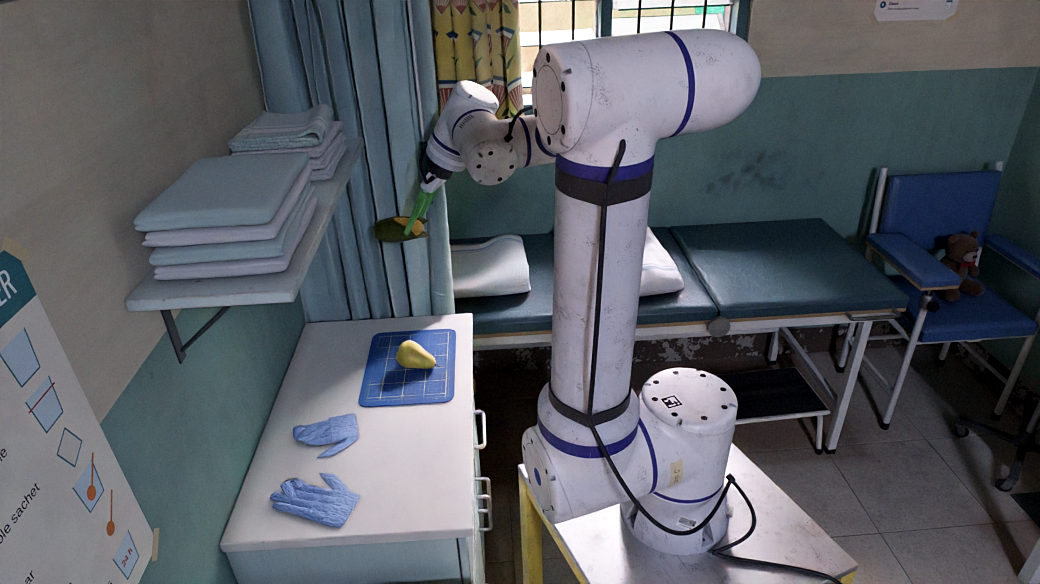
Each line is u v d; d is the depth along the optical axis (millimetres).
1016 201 2523
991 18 2275
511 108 2193
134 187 962
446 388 1520
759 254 2357
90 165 855
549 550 2127
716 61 713
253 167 1040
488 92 1356
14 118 717
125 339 915
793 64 2326
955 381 2768
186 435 1077
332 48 1514
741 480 1293
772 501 1244
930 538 2098
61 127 798
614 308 841
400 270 1796
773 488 1271
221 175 1016
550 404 984
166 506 997
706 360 2970
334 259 1796
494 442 2570
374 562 1219
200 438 1127
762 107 2401
